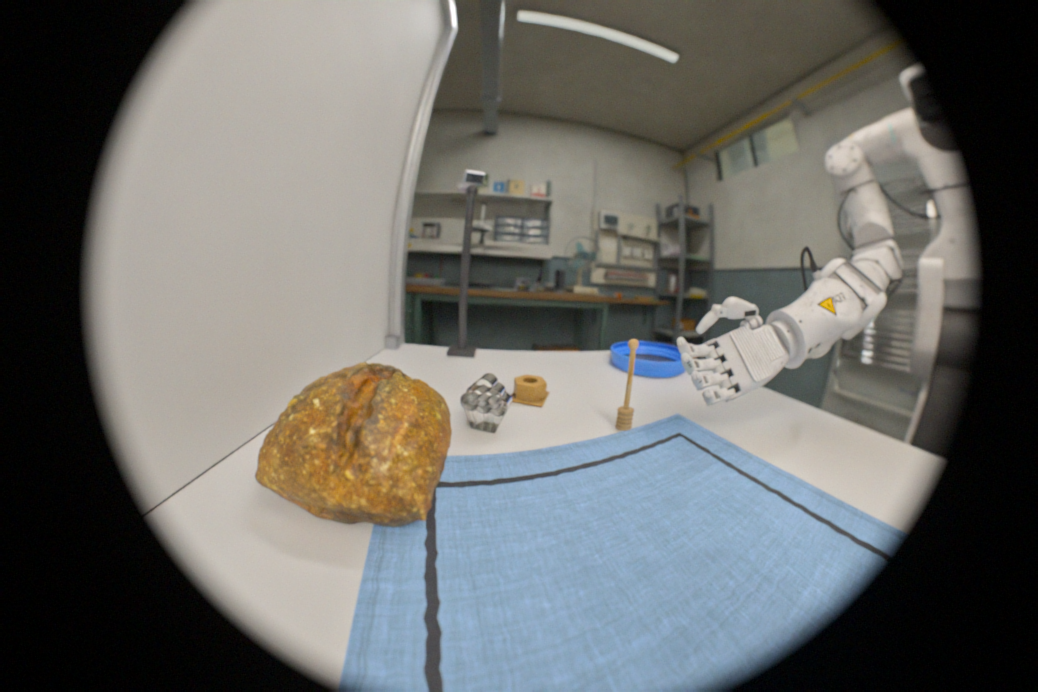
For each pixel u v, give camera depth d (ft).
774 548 0.221
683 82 4.678
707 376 0.725
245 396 0.431
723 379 0.727
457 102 6.672
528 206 7.566
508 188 6.909
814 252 3.563
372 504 0.298
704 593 0.190
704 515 0.373
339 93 0.718
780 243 4.530
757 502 0.356
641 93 5.588
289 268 0.671
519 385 1.075
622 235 7.784
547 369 1.556
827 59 2.048
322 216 0.841
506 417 0.934
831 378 2.876
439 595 0.218
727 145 6.191
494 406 0.823
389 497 0.318
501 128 7.332
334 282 0.992
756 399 0.933
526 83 5.811
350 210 1.067
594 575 0.275
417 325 5.368
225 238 0.379
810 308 0.603
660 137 7.703
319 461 0.299
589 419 0.937
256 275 0.511
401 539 0.317
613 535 0.370
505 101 6.717
